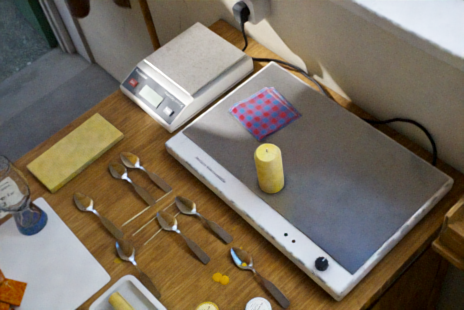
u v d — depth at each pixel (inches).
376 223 43.25
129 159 51.87
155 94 54.27
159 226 47.50
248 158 48.29
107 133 53.59
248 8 52.79
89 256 46.47
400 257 43.32
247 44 56.48
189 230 46.93
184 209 47.99
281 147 48.56
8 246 47.98
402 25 39.29
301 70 55.67
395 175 45.55
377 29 44.35
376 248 42.05
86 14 79.21
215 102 54.93
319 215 44.25
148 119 54.68
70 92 106.63
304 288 42.79
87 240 47.54
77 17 79.23
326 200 44.96
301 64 55.61
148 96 54.51
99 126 54.23
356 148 47.56
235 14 53.22
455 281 58.47
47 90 107.69
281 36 55.28
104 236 47.57
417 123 47.38
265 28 56.60
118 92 57.31
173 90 53.77
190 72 54.35
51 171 51.71
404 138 49.77
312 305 41.94
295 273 43.58
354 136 48.31
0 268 46.82
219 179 47.58
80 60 111.54
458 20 38.89
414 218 43.35
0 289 44.36
